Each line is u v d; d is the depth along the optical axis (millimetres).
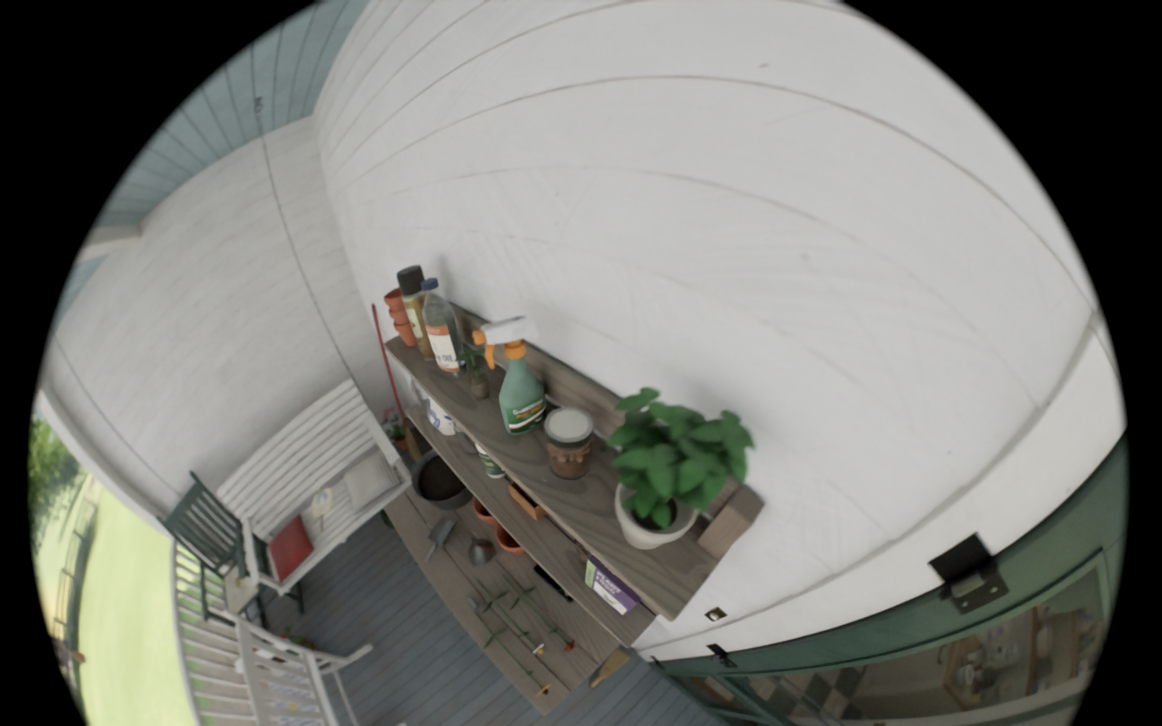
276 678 741
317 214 936
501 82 167
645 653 1500
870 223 107
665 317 324
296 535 1415
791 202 143
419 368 710
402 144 346
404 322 700
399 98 231
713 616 664
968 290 70
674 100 125
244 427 1337
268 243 818
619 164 211
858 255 135
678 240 244
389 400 2261
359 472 1658
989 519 115
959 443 134
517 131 233
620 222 270
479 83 176
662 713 1450
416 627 1697
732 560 510
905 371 156
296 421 1394
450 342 593
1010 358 59
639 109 149
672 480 276
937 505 176
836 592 333
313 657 1155
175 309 517
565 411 474
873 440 216
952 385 122
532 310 491
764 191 151
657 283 301
